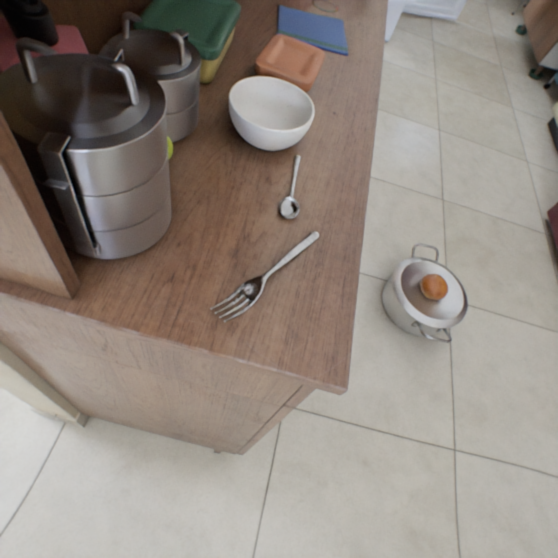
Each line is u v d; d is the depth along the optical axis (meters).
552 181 2.265
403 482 1.167
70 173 0.290
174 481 1.034
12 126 0.270
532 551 1.153
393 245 1.687
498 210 1.988
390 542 1.071
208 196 0.478
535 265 1.830
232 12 0.613
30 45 0.268
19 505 0.938
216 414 0.666
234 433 0.782
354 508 1.099
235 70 0.634
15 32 0.345
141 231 0.380
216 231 0.452
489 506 1.186
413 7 3.039
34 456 0.989
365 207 0.532
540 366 1.519
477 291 1.654
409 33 2.910
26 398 0.852
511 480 1.245
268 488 1.077
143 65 0.428
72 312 0.363
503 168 2.210
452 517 1.144
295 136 0.512
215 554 0.967
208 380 0.504
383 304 1.492
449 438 1.275
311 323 0.416
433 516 1.133
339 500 1.101
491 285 1.692
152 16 0.556
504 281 1.724
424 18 3.145
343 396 1.269
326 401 1.247
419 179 1.974
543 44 2.894
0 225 0.279
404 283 1.417
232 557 0.972
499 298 1.662
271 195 0.504
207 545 0.973
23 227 0.275
